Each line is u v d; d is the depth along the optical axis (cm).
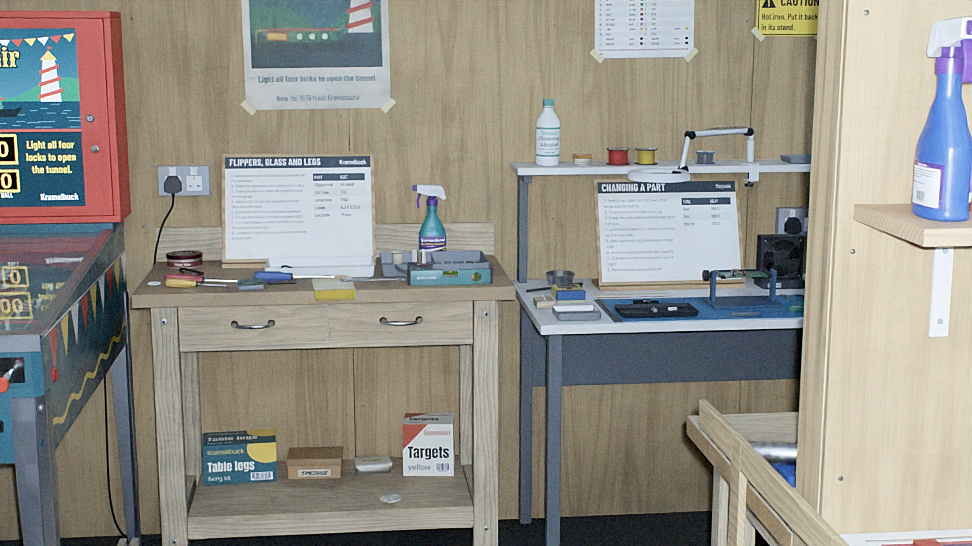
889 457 166.7
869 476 166.8
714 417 201.7
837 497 166.9
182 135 376.7
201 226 381.9
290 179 377.2
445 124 384.8
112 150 346.5
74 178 346.9
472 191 389.5
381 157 384.5
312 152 381.9
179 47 371.9
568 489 411.1
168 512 350.2
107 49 341.4
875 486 167.2
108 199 348.8
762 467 178.9
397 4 376.6
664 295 373.1
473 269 347.8
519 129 387.6
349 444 400.1
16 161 344.4
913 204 149.7
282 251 373.6
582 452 409.3
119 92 352.0
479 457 357.3
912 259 161.9
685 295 373.2
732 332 401.1
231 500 364.9
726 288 383.2
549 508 348.8
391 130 383.3
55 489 272.6
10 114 341.9
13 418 263.9
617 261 381.7
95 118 344.4
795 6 389.9
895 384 164.8
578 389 405.2
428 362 398.0
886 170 159.3
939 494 168.5
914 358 164.4
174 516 350.6
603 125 390.2
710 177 397.1
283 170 377.4
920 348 164.3
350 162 379.9
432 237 380.5
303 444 398.4
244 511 356.7
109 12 339.8
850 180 159.0
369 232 377.2
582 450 409.2
